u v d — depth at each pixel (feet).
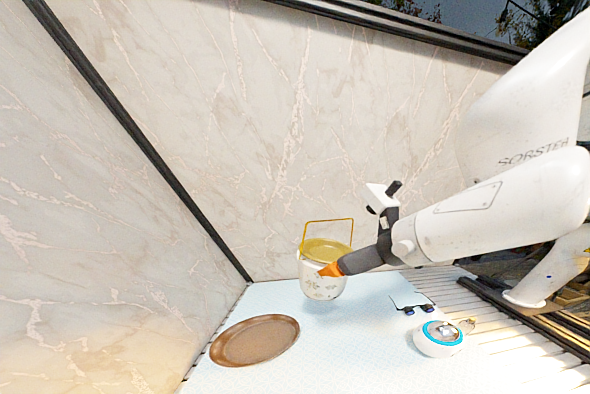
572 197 0.295
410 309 1.707
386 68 1.216
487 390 1.096
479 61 1.296
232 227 1.768
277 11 0.969
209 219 1.665
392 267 2.792
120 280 0.914
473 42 1.195
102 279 0.843
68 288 0.728
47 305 0.666
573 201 0.298
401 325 1.625
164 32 0.939
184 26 0.939
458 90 1.390
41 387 0.614
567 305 5.300
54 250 0.714
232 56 1.041
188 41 0.974
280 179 1.558
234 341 1.389
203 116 1.186
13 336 0.583
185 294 1.294
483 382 1.143
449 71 1.299
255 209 1.693
